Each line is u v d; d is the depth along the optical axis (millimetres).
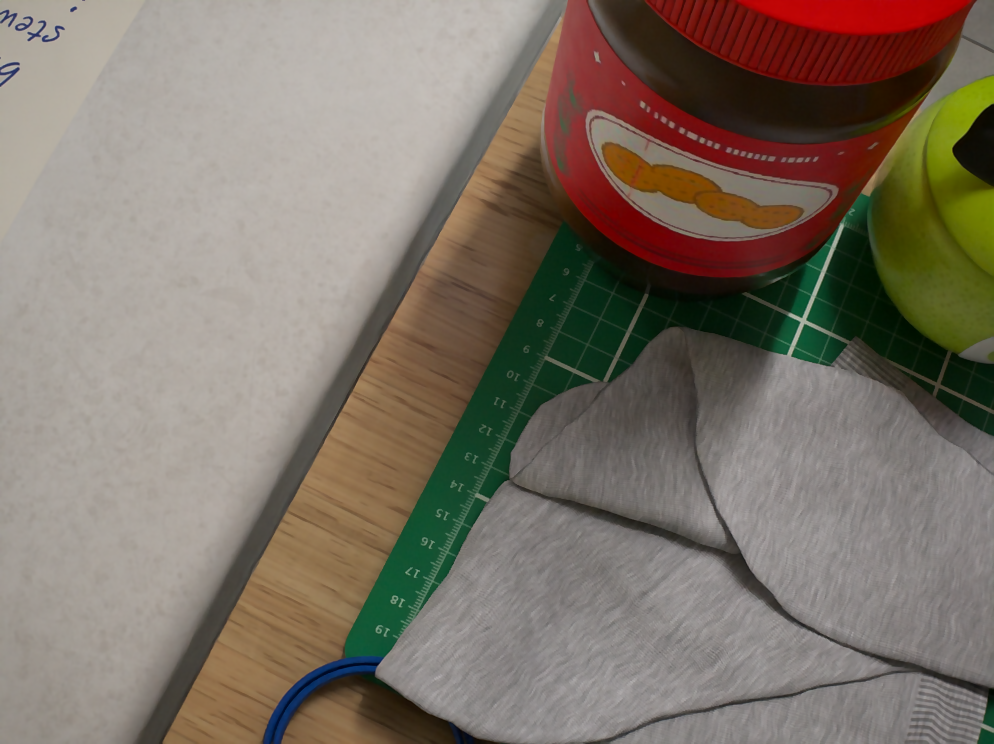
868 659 400
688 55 310
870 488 416
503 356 431
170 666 457
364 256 508
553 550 400
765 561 403
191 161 516
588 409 417
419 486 417
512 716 381
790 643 400
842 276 450
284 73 533
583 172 386
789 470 413
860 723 393
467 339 435
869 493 416
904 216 399
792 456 415
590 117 361
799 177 340
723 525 406
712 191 351
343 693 393
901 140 412
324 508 412
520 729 381
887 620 400
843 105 312
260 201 512
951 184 382
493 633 383
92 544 462
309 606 401
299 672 394
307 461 523
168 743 383
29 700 441
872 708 395
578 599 399
